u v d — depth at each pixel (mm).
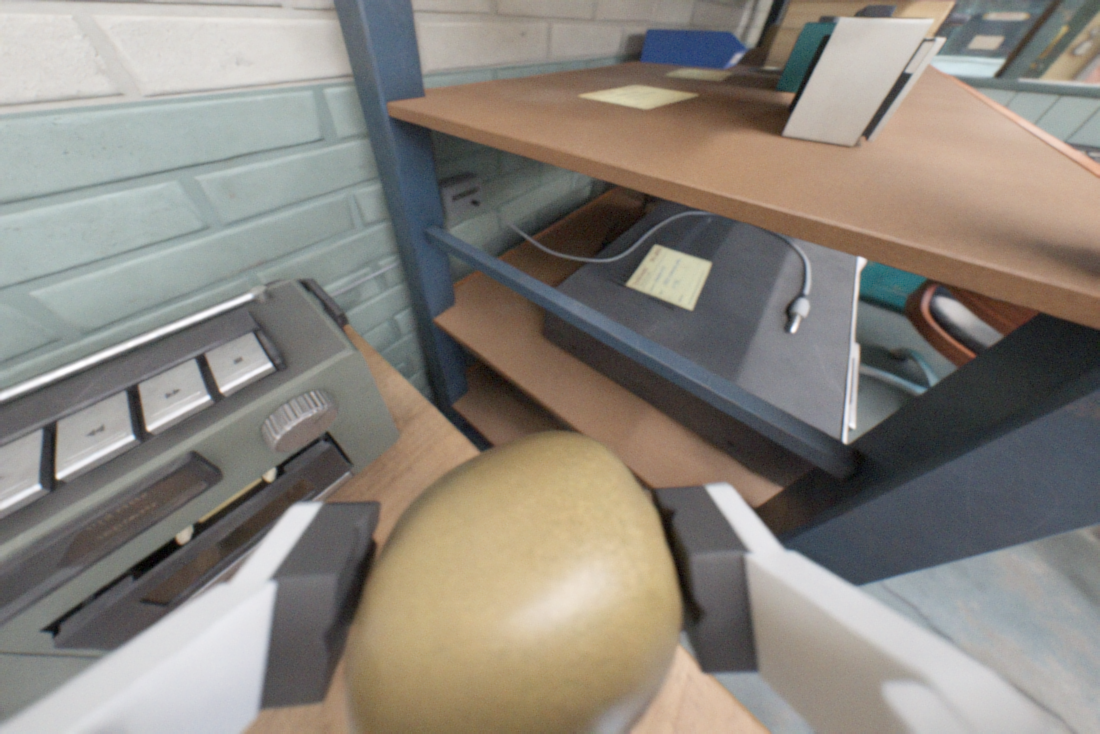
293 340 228
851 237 137
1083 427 117
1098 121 1210
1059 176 191
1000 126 293
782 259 484
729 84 461
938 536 166
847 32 201
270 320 243
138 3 233
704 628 52
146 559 206
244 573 52
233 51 275
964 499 151
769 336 362
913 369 1181
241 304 247
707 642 52
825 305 406
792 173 184
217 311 238
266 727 185
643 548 52
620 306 395
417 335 607
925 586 719
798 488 252
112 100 242
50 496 152
